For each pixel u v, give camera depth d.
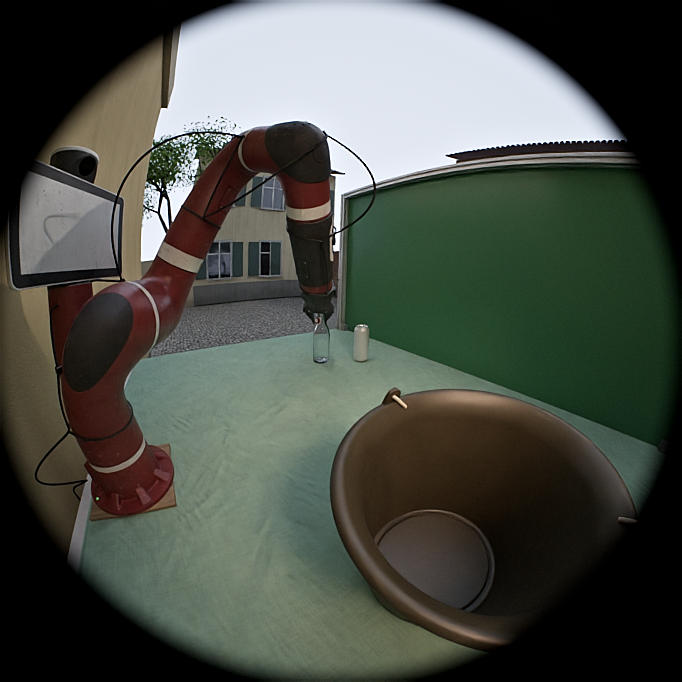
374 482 0.253
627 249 0.320
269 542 0.270
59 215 0.138
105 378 0.215
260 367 0.952
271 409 0.662
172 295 0.377
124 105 0.433
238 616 0.141
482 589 0.161
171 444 0.450
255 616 0.146
